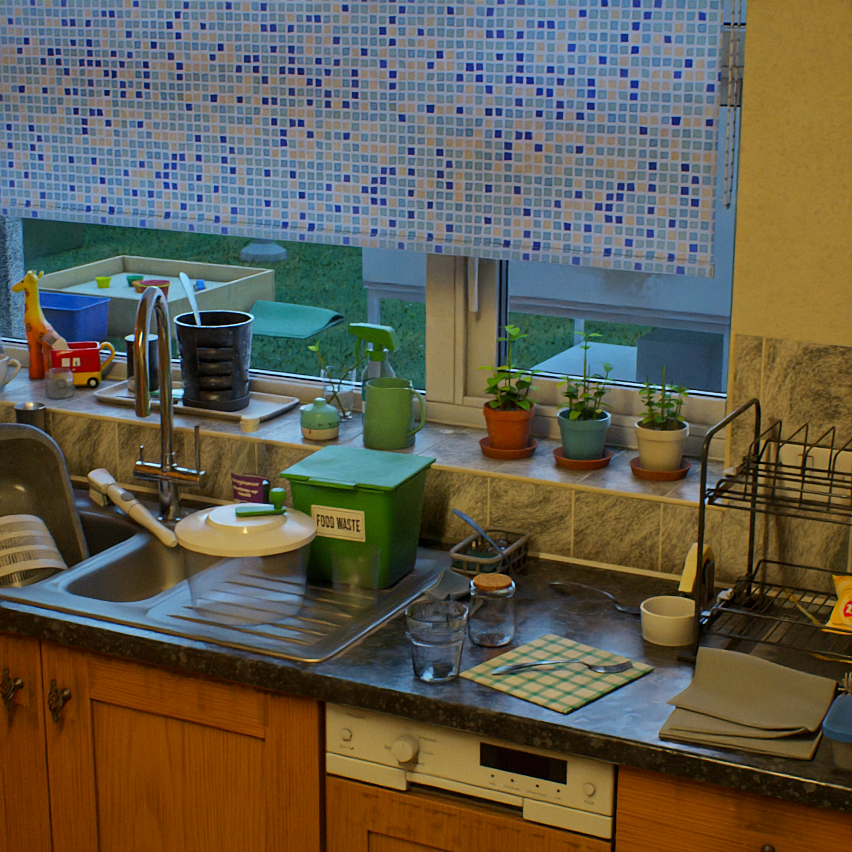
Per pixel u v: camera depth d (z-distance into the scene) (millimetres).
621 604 2776
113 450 3370
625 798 2362
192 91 3161
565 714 2392
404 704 2459
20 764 2854
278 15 3047
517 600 2805
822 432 2733
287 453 3191
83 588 2927
